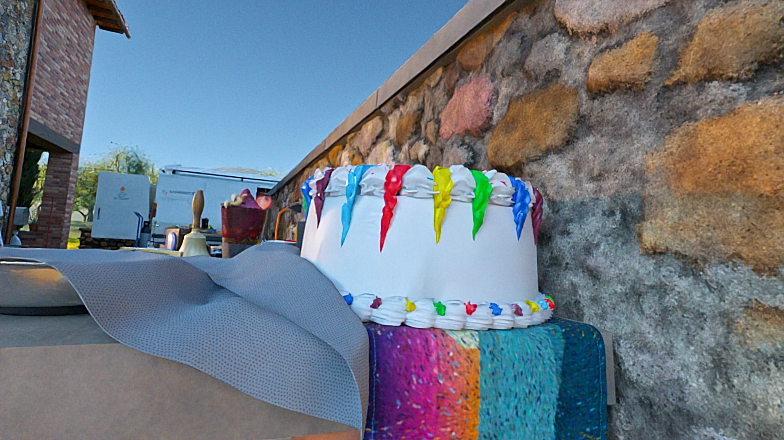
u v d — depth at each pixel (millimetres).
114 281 285
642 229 405
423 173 371
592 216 468
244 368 274
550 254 523
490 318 350
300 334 300
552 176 535
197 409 271
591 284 463
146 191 8258
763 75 335
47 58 8117
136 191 8192
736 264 330
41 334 256
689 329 360
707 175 355
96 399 252
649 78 418
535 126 568
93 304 262
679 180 377
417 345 324
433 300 349
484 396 339
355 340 297
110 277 285
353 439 325
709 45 362
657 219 389
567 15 521
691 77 378
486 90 688
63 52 8777
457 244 364
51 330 266
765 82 335
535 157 559
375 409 304
